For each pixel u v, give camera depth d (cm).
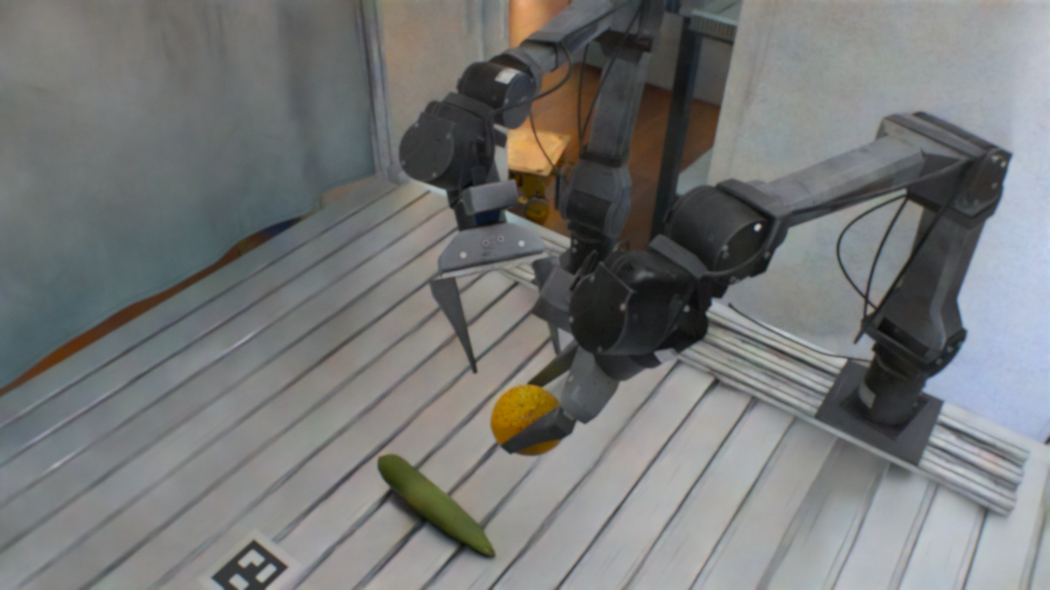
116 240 107.9
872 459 94.8
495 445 95.9
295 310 115.1
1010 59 121.2
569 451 94.8
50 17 89.5
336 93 129.9
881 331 90.2
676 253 55.6
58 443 94.1
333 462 92.8
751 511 88.7
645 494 90.2
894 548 85.4
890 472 93.4
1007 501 88.0
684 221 55.5
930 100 131.4
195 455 93.9
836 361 108.3
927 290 81.7
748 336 109.2
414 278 120.1
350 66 128.8
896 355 90.3
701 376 105.1
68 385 101.7
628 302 52.6
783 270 167.0
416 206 135.5
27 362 103.0
